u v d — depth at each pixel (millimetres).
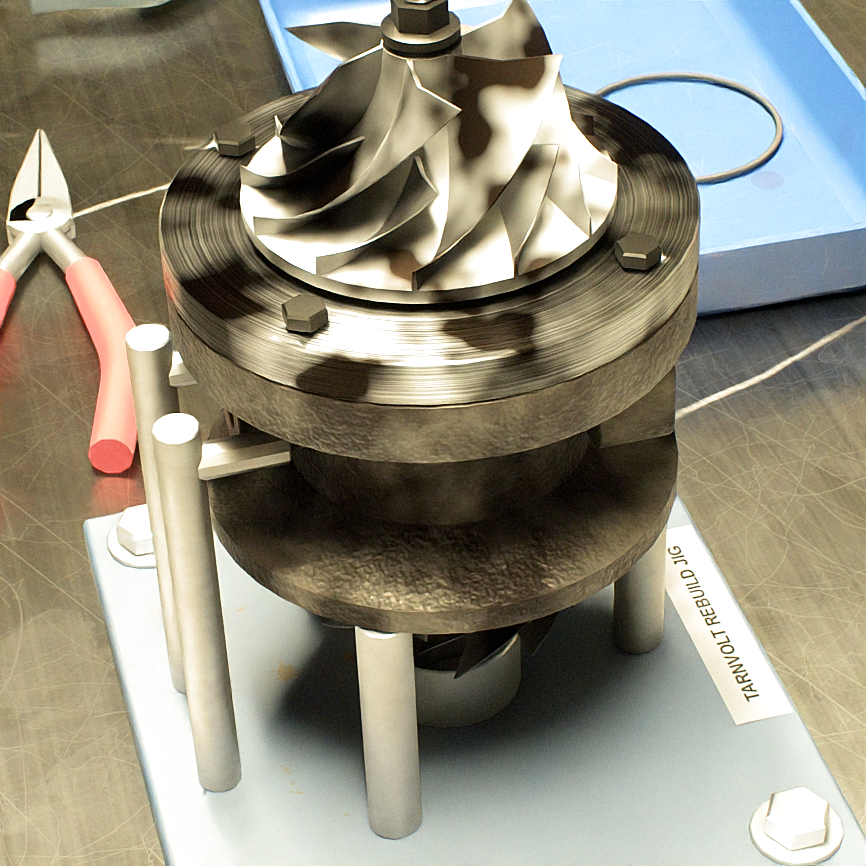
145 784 569
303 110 477
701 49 823
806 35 781
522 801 547
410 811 536
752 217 741
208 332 478
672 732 560
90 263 729
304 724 571
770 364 687
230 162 516
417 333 463
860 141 744
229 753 549
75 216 772
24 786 577
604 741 560
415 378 457
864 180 742
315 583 506
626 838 536
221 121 812
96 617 623
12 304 736
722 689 570
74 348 716
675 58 820
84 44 861
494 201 467
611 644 585
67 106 827
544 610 501
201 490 503
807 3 850
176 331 498
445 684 558
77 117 821
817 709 579
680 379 685
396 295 467
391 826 538
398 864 534
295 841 542
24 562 642
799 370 684
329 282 472
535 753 558
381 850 538
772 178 757
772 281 696
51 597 630
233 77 835
